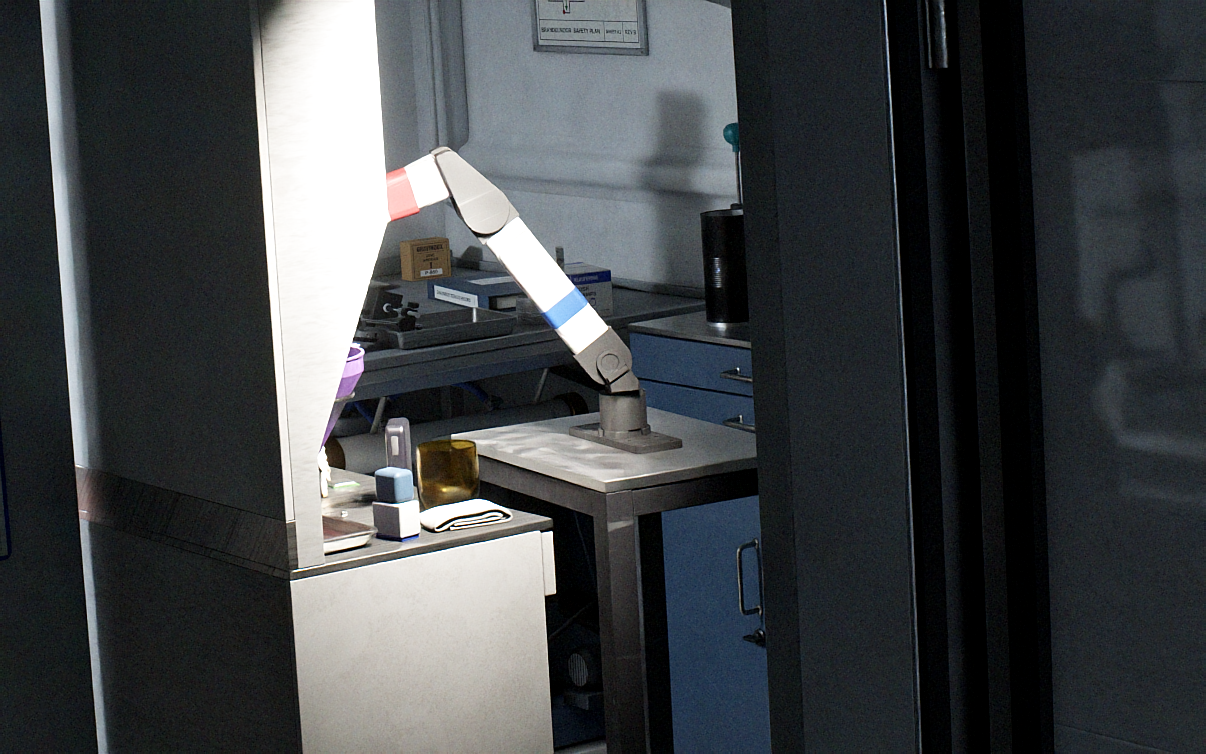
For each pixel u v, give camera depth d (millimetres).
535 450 4479
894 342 1882
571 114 6819
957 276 1898
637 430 4476
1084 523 1810
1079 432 1808
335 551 4045
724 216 6015
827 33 1910
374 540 4105
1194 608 1742
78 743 4367
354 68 4004
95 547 4384
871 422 1904
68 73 4329
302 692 3973
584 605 6511
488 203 4425
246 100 3952
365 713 4020
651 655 4735
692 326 6063
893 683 1905
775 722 2000
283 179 3953
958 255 1898
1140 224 1757
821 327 1936
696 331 6002
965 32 1861
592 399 6839
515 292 6517
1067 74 1795
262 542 4010
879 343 1893
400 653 4045
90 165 4300
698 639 6040
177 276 4130
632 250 6682
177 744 4241
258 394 3988
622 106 6670
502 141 7027
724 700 5988
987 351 1867
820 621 1957
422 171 4432
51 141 4387
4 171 4307
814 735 1969
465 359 6021
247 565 4046
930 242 1887
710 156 6438
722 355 5915
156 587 4250
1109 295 1781
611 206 6729
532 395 7020
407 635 4050
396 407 6479
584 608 6331
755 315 1987
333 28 3988
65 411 4355
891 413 1889
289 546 3962
